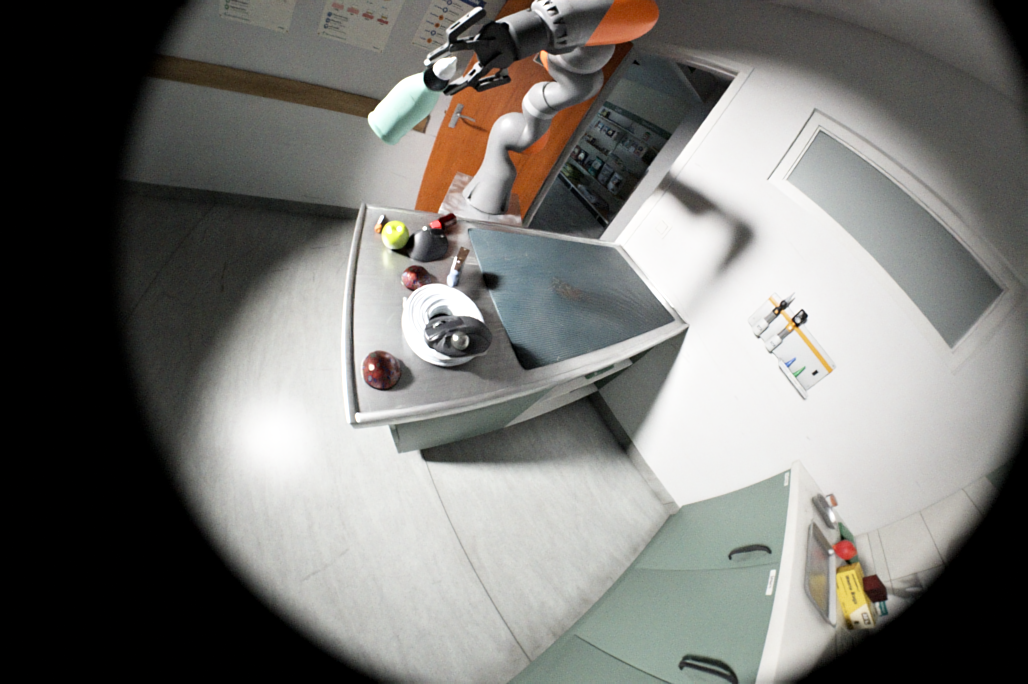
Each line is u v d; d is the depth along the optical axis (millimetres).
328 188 1111
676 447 1043
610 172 4347
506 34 254
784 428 704
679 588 342
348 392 238
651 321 946
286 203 931
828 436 556
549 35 272
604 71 1525
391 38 800
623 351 716
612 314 841
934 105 303
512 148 963
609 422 1362
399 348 361
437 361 377
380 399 271
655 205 1304
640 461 1165
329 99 789
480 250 713
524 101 771
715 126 1067
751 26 853
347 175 1159
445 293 462
